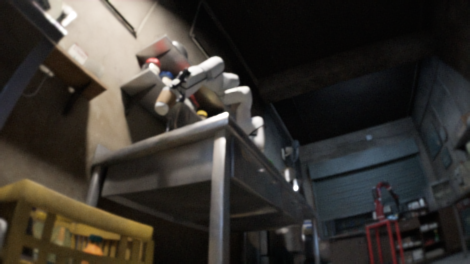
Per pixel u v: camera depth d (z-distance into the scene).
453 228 2.647
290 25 3.051
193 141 0.691
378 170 4.556
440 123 3.243
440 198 3.336
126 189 0.731
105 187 0.799
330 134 5.443
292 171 1.871
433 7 2.317
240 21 3.015
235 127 0.659
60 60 0.718
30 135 0.645
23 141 0.613
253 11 2.881
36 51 0.290
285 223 1.181
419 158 4.138
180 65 1.403
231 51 3.070
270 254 1.843
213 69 0.908
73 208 0.309
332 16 2.878
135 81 1.117
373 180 4.497
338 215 4.467
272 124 4.046
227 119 0.626
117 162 0.831
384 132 4.951
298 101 4.437
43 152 0.683
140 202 0.853
